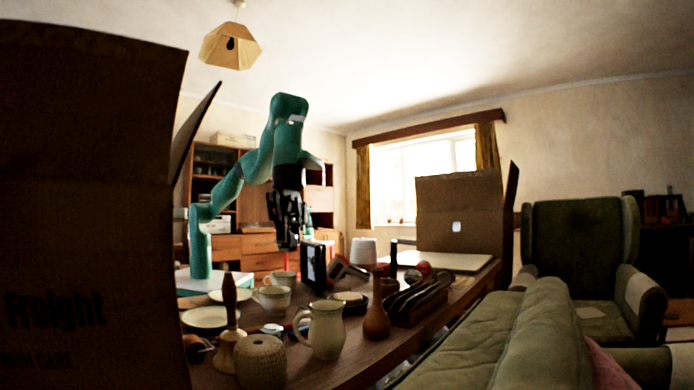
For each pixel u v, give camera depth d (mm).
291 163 562
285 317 574
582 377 136
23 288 108
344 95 3278
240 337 353
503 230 1221
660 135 1574
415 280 805
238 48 1643
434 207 1495
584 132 2280
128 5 1224
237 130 3366
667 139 1508
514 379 163
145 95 204
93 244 169
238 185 929
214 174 3084
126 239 194
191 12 1510
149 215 214
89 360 143
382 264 954
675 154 1438
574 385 130
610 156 2057
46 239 134
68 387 117
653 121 1629
